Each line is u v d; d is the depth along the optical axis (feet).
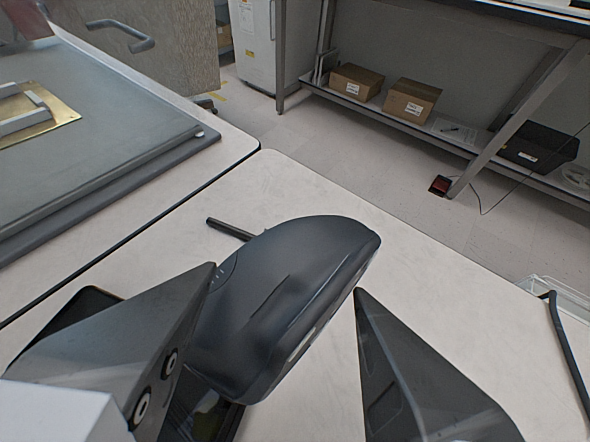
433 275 0.764
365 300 0.323
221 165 1.008
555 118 4.921
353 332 0.652
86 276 0.704
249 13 5.718
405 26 5.498
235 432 0.496
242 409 0.518
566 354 0.636
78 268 0.717
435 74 5.707
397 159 5.714
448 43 5.223
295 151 5.692
